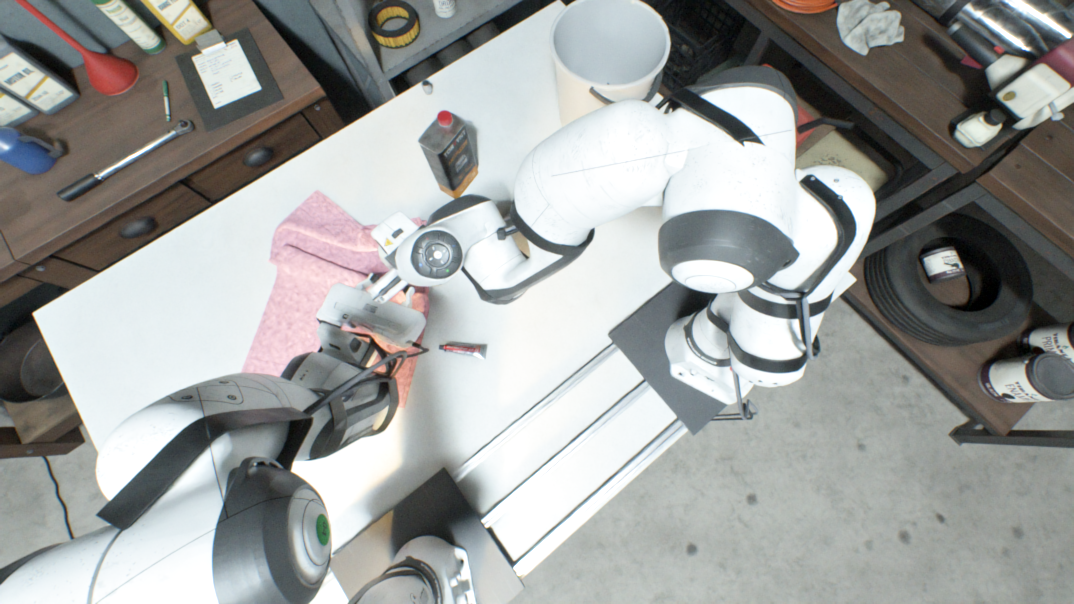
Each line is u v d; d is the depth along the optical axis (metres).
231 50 1.232
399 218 0.673
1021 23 1.137
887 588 1.632
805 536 1.683
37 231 1.071
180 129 1.139
